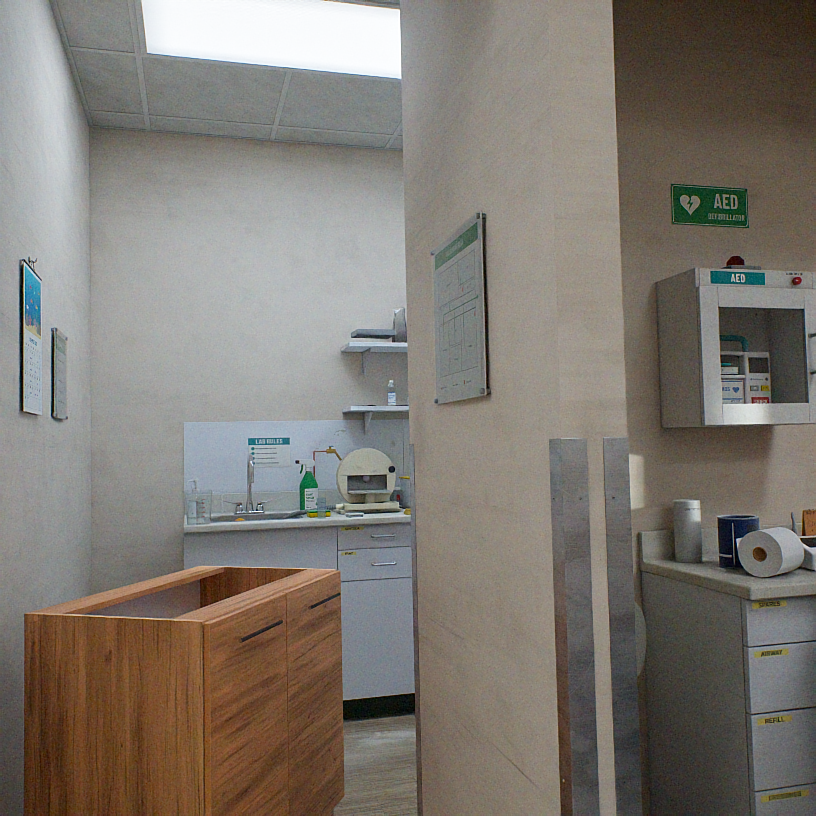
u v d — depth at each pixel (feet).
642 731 7.353
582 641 4.299
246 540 11.455
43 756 6.465
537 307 4.612
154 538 12.976
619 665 4.347
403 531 12.050
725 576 6.445
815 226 8.127
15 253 7.382
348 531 11.837
